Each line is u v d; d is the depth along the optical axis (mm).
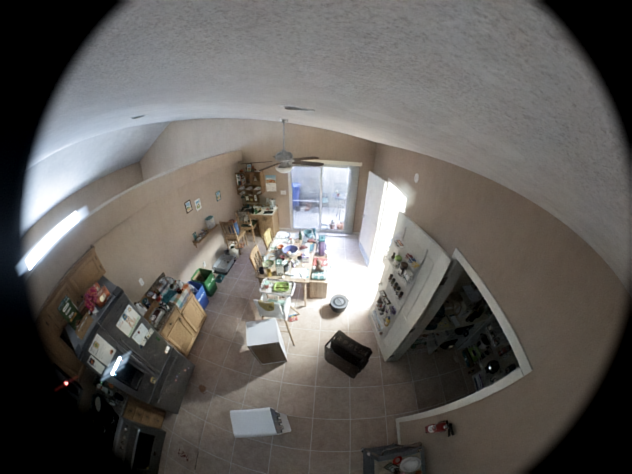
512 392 315
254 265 2783
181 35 58
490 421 319
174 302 1727
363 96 309
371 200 3782
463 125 232
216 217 3658
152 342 1032
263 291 2327
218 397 1412
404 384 1814
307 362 2157
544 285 382
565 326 194
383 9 51
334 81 250
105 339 438
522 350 388
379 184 3324
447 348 2139
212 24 60
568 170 76
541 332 321
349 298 3015
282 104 657
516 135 130
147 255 1703
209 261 3422
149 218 1738
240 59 160
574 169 61
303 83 292
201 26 57
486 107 123
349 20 72
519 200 582
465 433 418
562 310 240
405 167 2293
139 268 1524
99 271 709
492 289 748
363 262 4254
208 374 1664
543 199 301
